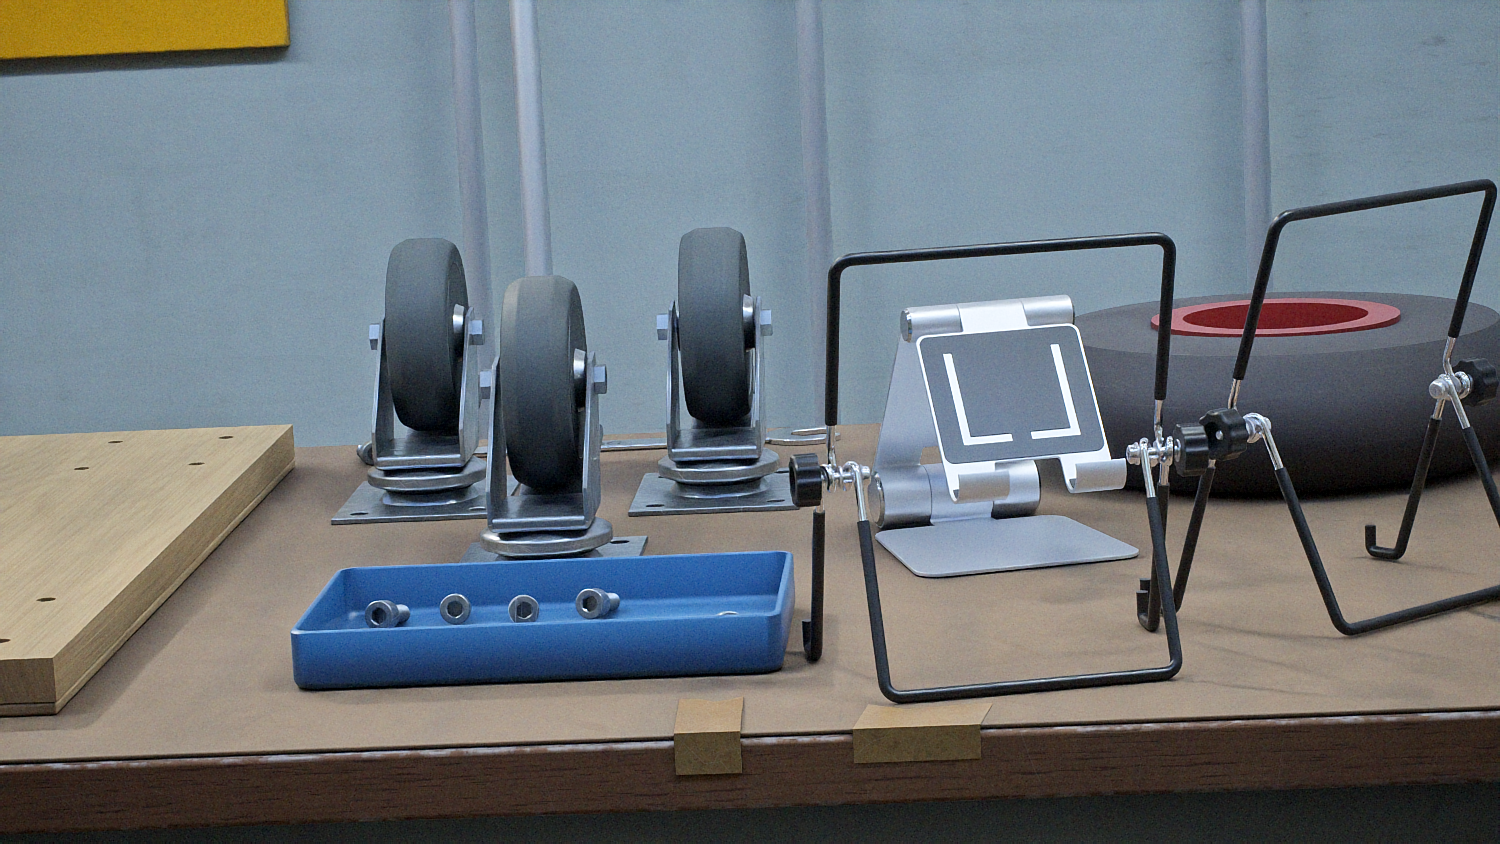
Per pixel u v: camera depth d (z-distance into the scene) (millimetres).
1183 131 3336
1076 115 3339
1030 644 1563
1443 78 3317
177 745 1466
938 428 1707
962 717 1445
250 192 3388
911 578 1705
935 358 1724
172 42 3351
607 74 3354
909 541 1775
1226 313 1982
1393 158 3331
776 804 1444
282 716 1505
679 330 1911
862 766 1439
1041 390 1725
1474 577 1647
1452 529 1752
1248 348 1547
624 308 3388
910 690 1473
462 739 1453
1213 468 1568
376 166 3379
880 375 3386
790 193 3363
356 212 3386
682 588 1659
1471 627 1553
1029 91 3338
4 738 1492
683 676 1538
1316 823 1485
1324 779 1431
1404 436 1827
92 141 3388
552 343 1745
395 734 1466
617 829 1500
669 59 3349
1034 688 1480
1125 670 1487
